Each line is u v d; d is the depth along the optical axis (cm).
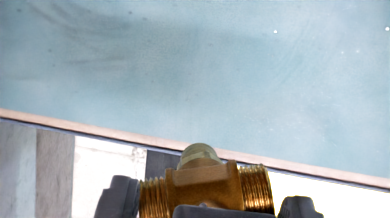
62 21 48.7
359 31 44.5
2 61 50.8
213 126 48.9
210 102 48.3
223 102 48.1
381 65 44.9
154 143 50.5
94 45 48.8
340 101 46.3
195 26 46.8
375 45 44.6
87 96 50.2
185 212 17.9
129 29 47.8
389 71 44.9
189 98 48.6
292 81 46.6
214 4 46.0
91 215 154.7
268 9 45.3
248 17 45.8
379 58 44.8
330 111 46.7
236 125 48.5
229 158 49.6
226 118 48.5
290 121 47.5
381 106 45.8
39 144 126.7
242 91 47.6
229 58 47.0
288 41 45.7
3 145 110.6
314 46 45.5
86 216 155.1
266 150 48.6
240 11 45.8
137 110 49.7
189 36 47.1
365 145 46.9
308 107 46.9
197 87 48.2
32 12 49.0
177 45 47.5
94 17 48.1
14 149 115.5
